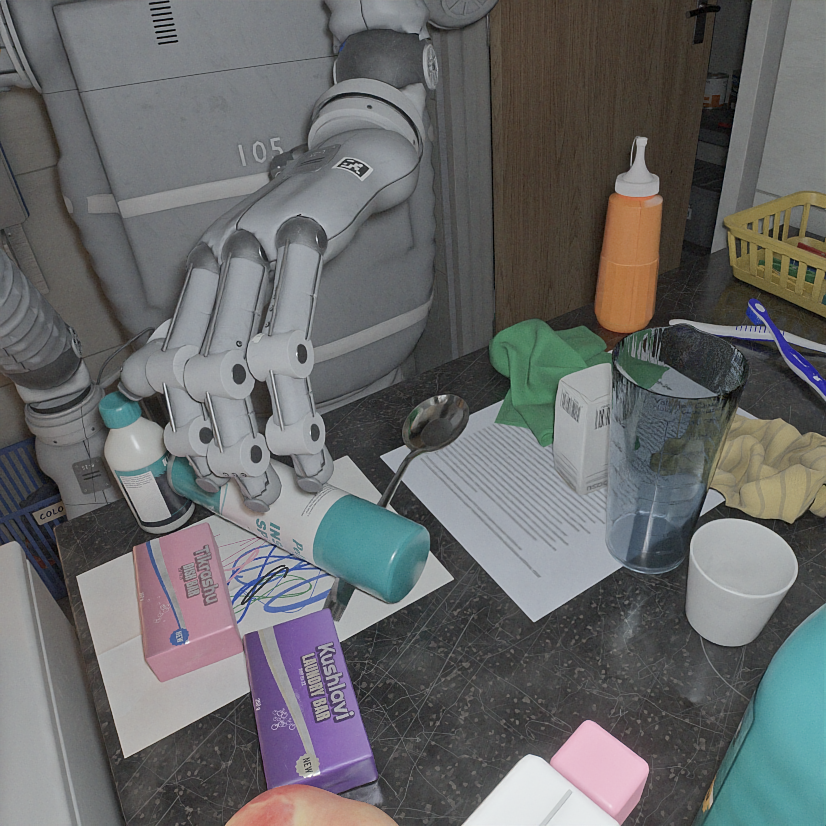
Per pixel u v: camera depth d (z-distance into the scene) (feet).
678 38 5.573
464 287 5.877
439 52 4.885
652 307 2.307
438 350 6.644
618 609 1.457
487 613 1.480
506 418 2.020
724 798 0.818
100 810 1.484
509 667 1.370
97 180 2.497
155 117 2.316
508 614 1.473
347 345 2.941
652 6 5.266
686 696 1.282
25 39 2.158
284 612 1.527
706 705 1.263
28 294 1.902
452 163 5.220
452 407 2.057
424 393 2.167
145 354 1.331
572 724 1.261
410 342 3.144
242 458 1.208
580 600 1.486
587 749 0.434
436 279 6.133
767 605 1.243
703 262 2.745
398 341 3.089
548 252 6.000
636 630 1.411
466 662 1.388
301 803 0.954
